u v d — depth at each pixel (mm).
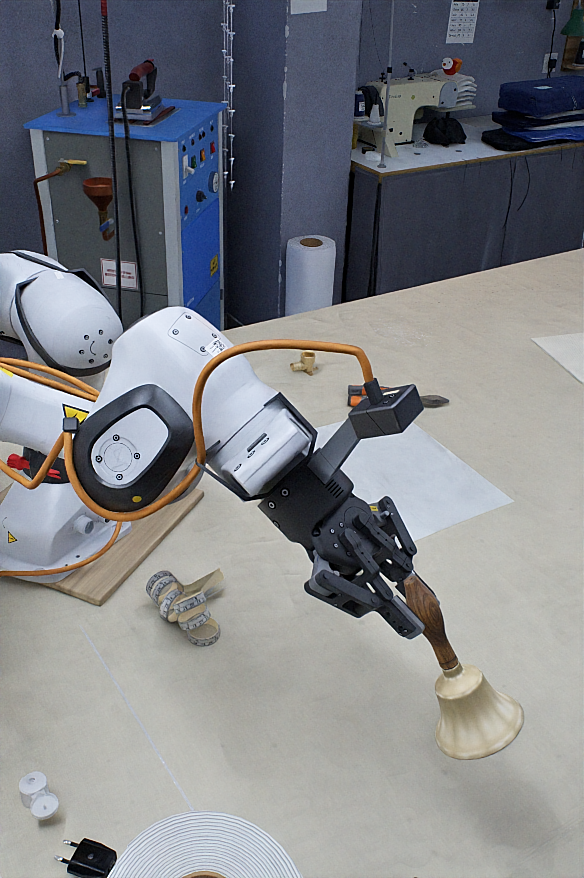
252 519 1319
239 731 987
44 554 1169
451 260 3473
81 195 2614
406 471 1438
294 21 2818
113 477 704
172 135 2459
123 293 2757
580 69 4020
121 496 708
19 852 858
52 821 887
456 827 894
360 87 3319
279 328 1892
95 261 2720
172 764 948
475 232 3459
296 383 1684
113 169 2358
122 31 2957
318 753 965
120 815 895
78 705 1012
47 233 2706
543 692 1049
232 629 1122
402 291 2087
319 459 706
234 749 966
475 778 944
